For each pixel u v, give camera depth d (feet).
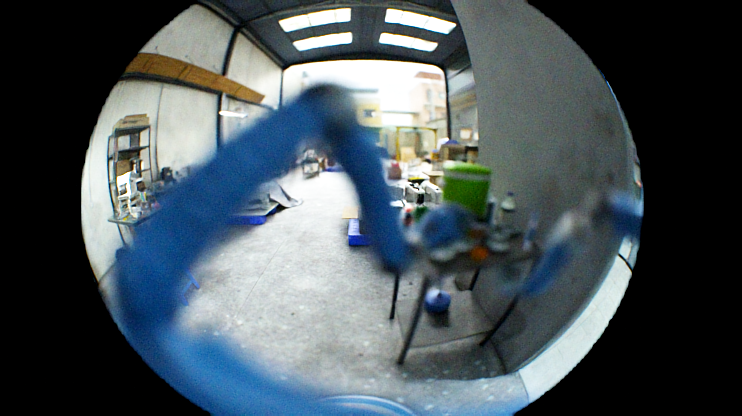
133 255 0.305
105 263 2.390
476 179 2.245
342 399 0.281
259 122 0.542
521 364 1.458
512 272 1.311
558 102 1.364
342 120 0.723
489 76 2.715
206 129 11.974
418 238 1.698
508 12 1.013
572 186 1.488
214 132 13.160
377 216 1.148
